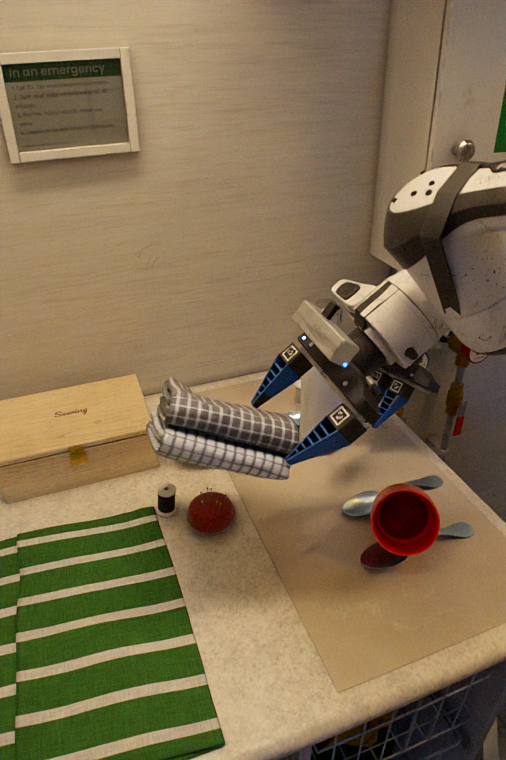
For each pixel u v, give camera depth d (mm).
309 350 614
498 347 481
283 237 993
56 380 977
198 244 944
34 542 740
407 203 446
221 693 566
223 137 867
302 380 844
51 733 528
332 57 862
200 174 884
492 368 1381
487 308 459
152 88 795
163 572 699
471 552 715
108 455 831
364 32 859
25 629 628
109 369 1004
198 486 838
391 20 859
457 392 1277
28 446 798
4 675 582
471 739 916
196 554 726
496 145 873
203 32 781
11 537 754
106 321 955
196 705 553
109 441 819
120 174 841
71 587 680
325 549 727
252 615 646
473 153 830
